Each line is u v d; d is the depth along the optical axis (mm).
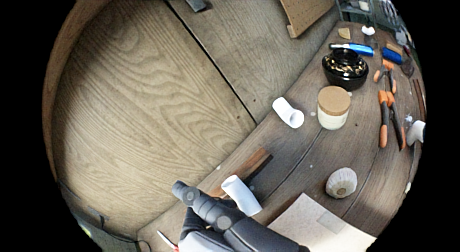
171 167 242
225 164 308
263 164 241
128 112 158
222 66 227
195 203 89
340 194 105
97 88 108
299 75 383
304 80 350
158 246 158
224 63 227
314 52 402
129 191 188
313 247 54
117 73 126
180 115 217
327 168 171
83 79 81
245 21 211
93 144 118
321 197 142
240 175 256
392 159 64
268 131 308
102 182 134
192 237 50
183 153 248
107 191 143
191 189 105
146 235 200
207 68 213
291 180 199
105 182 140
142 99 167
